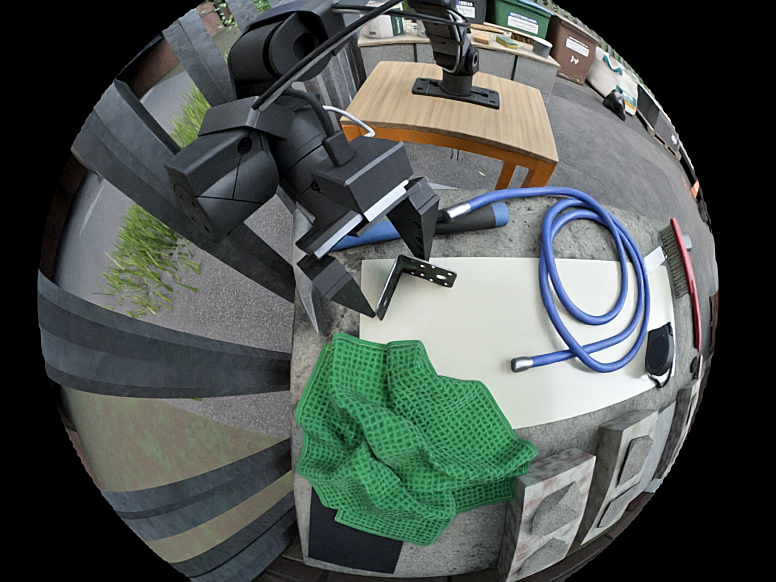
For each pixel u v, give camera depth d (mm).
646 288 264
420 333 314
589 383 262
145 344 150
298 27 91
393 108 445
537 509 179
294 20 84
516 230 332
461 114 422
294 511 361
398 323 321
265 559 212
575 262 307
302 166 177
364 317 328
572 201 318
